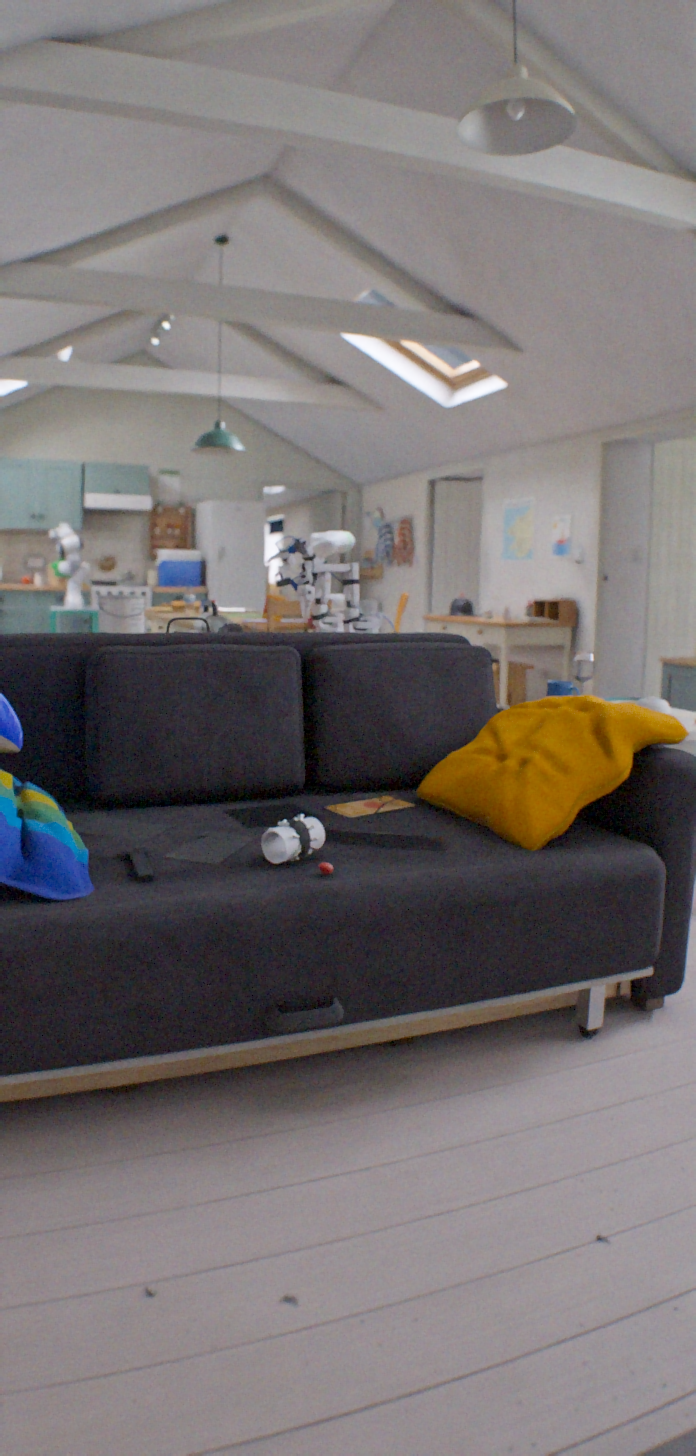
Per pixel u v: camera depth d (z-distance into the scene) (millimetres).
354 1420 918
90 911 1430
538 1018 1920
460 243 4313
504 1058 1752
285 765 2168
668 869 1873
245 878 1595
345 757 2223
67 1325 1052
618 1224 1249
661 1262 1161
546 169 2838
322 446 8394
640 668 5759
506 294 4554
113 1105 1570
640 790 1913
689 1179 1346
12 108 2606
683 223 3077
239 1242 1225
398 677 2288
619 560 5627
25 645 2108
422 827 1943
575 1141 1466
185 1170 1391
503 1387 960
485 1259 1187
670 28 2580
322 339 6145
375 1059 1750
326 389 6645
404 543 7918
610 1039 1820
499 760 2023
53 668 2127
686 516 5885
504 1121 1533
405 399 6459
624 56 2779
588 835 1909
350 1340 1042
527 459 6224
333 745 2218
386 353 6058
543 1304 1095
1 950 1351
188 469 8402
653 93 2870
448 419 6437
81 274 4179
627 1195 1316
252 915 1492
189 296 4362
